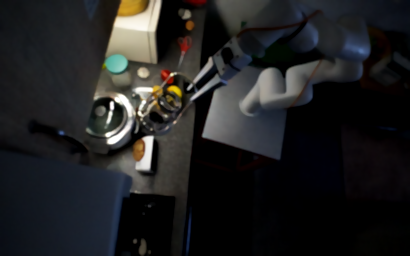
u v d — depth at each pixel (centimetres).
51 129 32.0
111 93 93.7
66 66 39.4
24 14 26.0
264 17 48.7
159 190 99.5
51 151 37.7
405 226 143.7
